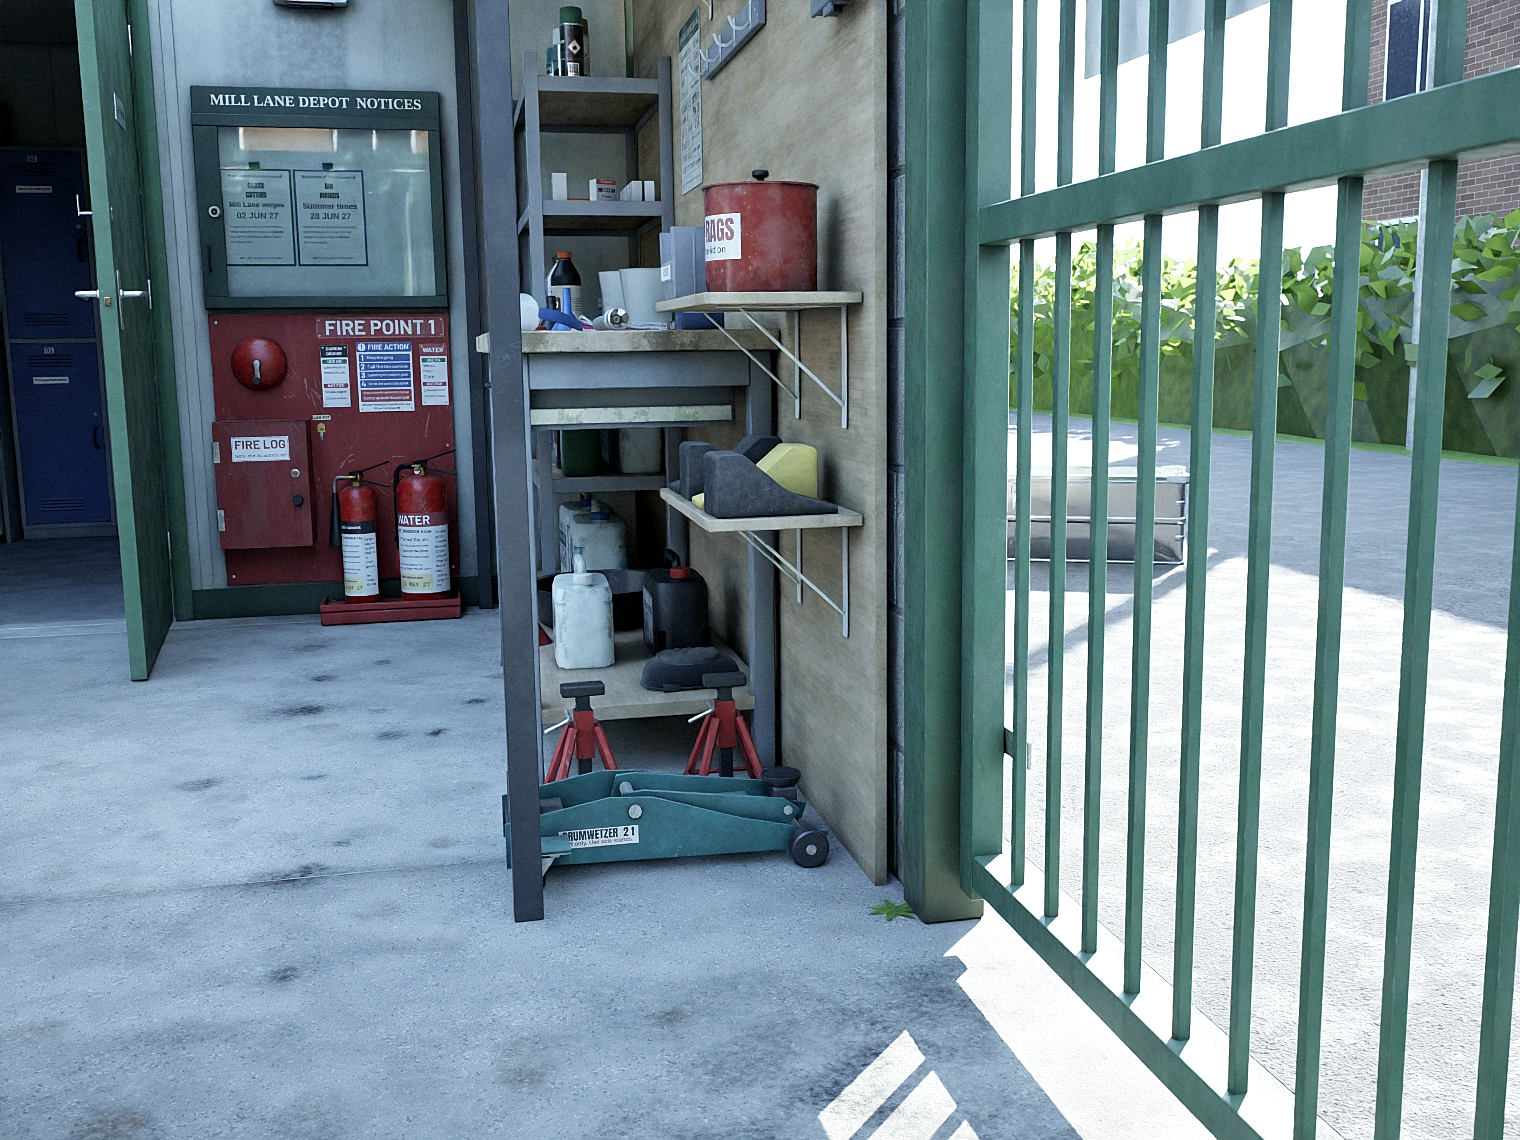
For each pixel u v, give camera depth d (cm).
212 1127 157.3
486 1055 172.6
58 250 639.8
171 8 427.4
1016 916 186.4
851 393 225.0
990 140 187.2
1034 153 176.5
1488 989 102.0
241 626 442.8
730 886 225.4
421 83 446.6
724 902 218.9
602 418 274.9
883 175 208.2
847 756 237.4
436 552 449.0
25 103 668.2
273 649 408.2
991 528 195.3
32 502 652.5
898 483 216.2
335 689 359.2
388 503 461.3
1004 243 185.7
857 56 213.4
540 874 211.8
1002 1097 161.5
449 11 445.3
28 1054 174.3
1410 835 110.8
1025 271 178.5
